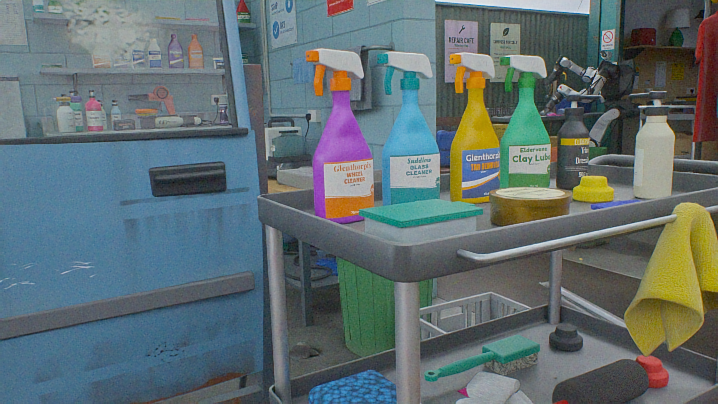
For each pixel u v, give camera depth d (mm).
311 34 3448
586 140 1132
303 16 3514
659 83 6600
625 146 6461
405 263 595
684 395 1014
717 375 1032
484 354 1107
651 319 815
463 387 1066
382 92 2844
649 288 730
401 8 2627
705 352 2230
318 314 2763
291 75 3767
